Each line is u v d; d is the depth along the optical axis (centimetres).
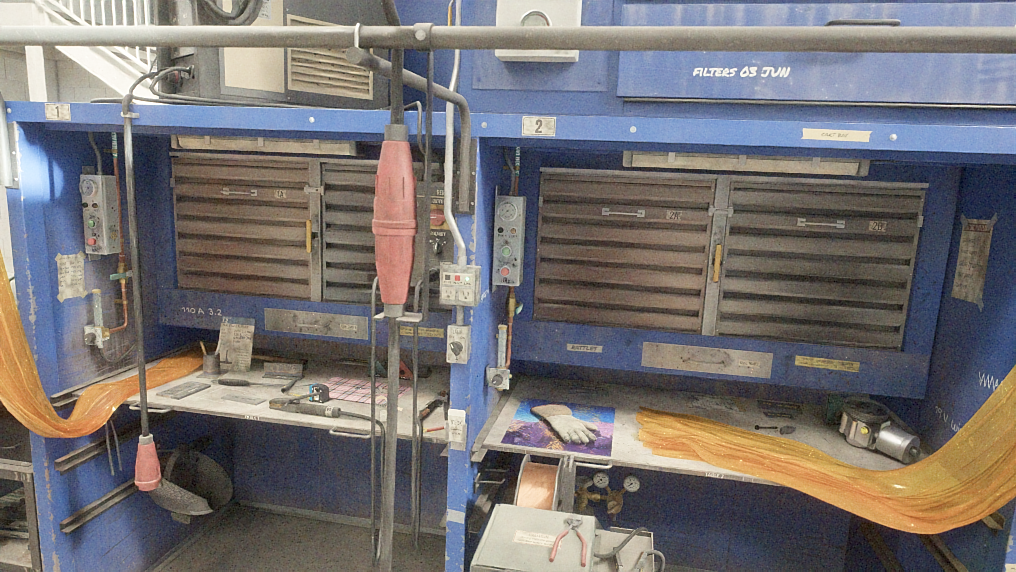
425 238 108.1
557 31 95.4
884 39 87.3
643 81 158.1
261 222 253.3
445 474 302.1
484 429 204.0
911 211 204.5
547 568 135.7
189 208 254.3
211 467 273.1
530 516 155.8
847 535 270.3
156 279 260.4
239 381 236.5
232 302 255.3
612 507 209.0
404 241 107.6
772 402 240.9
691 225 221.8
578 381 258.8
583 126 164.2
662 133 160.8
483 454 193.2
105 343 238.4
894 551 225.8
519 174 224.6
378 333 245.3
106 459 243.1
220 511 316.0
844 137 152.9
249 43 105.5
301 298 251.0
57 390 219.1
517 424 211.9
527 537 146.7
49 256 212.6
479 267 173.7
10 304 233.9
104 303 236.5
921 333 208.0
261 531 305.0
